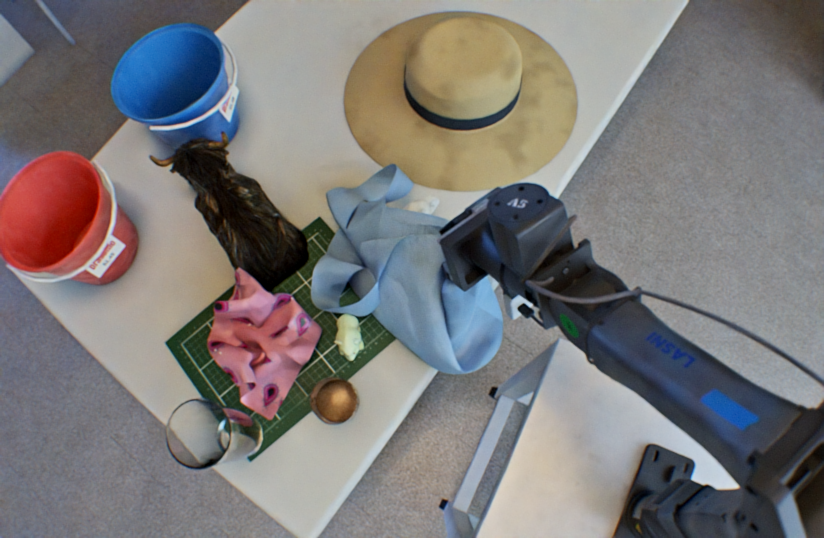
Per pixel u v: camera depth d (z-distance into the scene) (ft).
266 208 2.431
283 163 2.745
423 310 2.232
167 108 2.734
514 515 2.206
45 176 2.254
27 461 4.490
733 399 1.112
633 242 5.213
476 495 4.485
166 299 2.515
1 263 5.127
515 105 2.778
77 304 2.503
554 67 2.913
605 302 1.512
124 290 2.528
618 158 5.506
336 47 2.983
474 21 2.579
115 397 4.711
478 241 1.894
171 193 2.694
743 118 5.700
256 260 2.329
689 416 1.159
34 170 2.193
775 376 4.788
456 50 2.534
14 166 5.504
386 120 2.779
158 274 2.555
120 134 2.813
